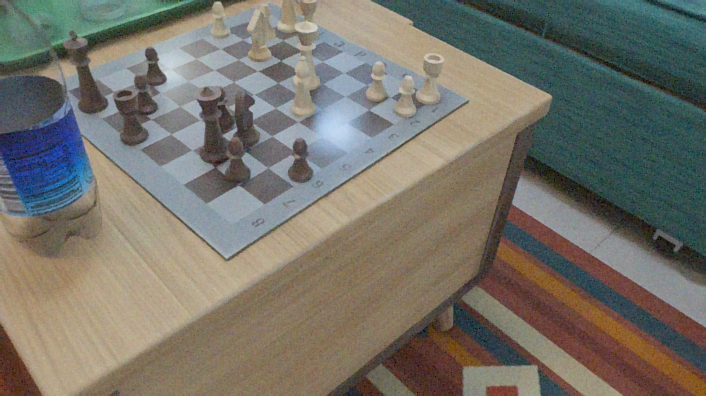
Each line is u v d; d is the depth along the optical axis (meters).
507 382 0.858
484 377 0.863
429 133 0.589
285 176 0.525
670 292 1.001
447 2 1.136
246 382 0.533
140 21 0.711
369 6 0.800
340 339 0.623
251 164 0.536
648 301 0.980
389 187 0.526
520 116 0.620
